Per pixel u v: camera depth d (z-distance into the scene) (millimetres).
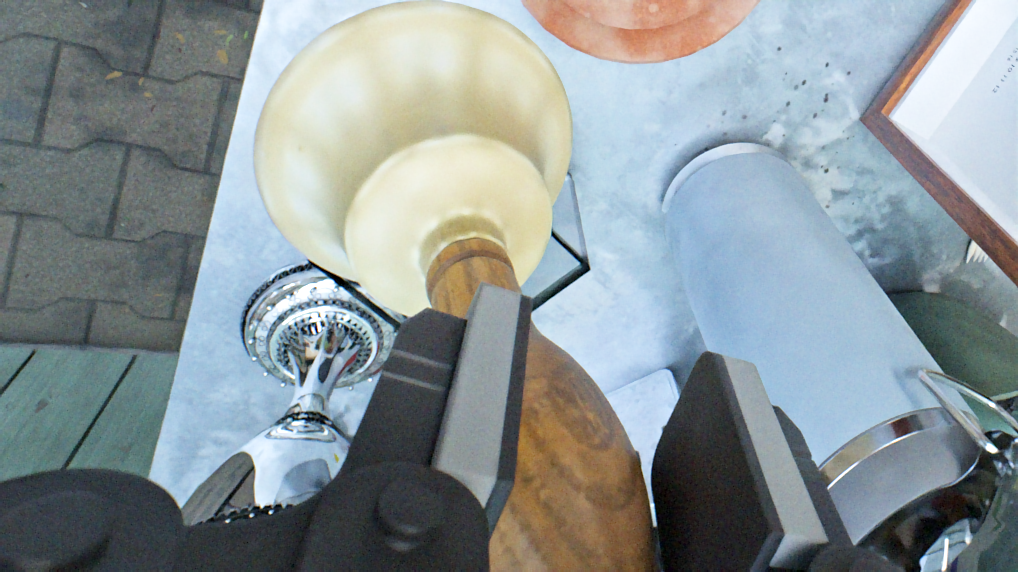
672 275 415
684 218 358
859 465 220
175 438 318
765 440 83
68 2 863
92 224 953
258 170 163
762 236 322
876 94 435
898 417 233
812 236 325
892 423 231
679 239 355
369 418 61
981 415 351
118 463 871
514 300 86
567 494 81
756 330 280
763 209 339
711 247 329
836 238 335
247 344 309
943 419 236
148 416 940
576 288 390
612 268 396
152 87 937
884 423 231
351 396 351
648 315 417
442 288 125
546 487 81
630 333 415
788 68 403
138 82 927
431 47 176
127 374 978
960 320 467
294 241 169
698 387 97
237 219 301
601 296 399
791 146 421
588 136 366
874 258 478
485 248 135
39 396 898
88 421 899
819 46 407
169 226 1000
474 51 183
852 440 227
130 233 979
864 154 446
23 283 937
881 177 457
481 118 162
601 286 397
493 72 183
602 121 366
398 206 140
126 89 923
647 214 395
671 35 355
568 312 393
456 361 75
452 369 74
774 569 68
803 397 247
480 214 146
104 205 953
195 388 315
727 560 72
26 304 946
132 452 890
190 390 314
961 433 233
